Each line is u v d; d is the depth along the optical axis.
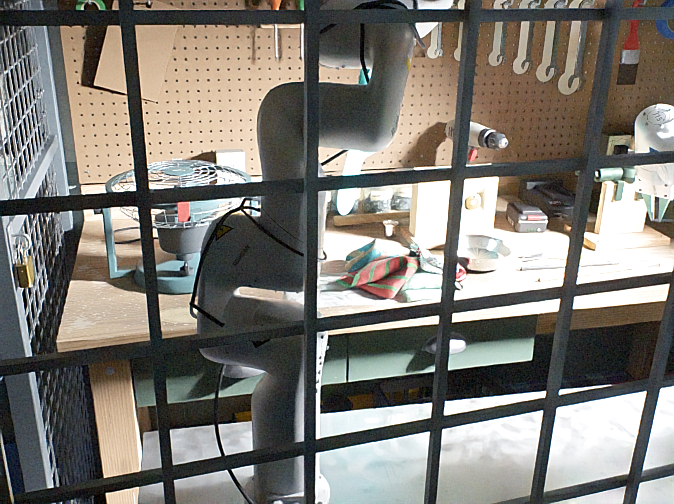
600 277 1.549
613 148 2.032
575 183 2.123
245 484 1.072
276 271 0.891
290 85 0.929
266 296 1.435
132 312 1.362
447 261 0.243
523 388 2.315
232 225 0.912
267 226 0.894
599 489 0.317
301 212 0.880
